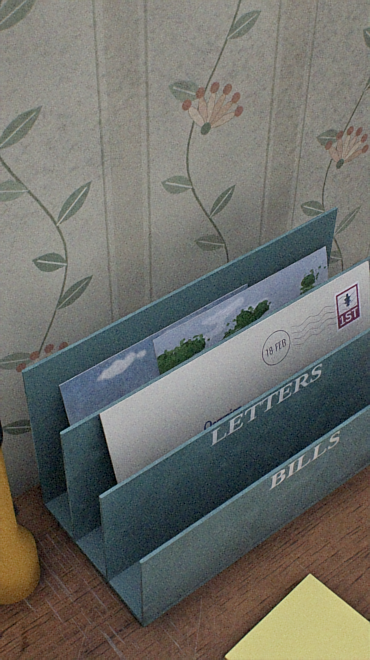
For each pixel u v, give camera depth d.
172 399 0.548
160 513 0.553
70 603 0.553
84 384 0.550
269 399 0.561
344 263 0.769
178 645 0.535
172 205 0.585
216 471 0.570
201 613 0.549
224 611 0.551
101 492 0.566
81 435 0.518
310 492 0.591
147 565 0.500
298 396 0.584
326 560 0.577
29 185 0.499
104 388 0.560
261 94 0.580
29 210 0.510
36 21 0.444
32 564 0.544
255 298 0.614
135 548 0.558
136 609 0.547
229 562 0.570
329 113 0.638
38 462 0.569
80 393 0.550
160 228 0.590
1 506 0.502
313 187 0.676
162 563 0.510
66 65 0.470
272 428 0.586
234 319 0.609
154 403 0.540
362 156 0.695
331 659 0.522
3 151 0.475
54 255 0.542
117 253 0.577
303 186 0.667
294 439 0.617
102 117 0.506
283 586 0.563
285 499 0.571
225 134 0.580
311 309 0.598
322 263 0.644
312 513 0.602
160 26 0.496
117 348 0.555
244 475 0.598
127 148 0.531
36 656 0.529
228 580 0.566
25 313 0.554
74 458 0.527
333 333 0.620
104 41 0.477
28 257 0.529
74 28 0.460
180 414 0.556
